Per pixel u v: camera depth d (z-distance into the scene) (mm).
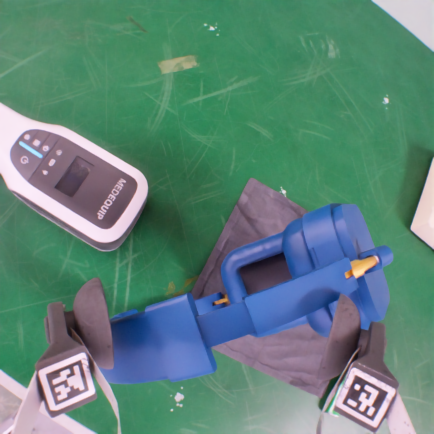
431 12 470
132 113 356
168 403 301
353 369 126
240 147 377
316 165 397
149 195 341
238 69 401
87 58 358
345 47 458
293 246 206
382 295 219
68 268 307
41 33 351
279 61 420
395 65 479
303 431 324
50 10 360
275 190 376
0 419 850
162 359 153
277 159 386
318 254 198
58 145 272
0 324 280
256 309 151
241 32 417
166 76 376
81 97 346
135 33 379
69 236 313
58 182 267
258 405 320
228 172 367
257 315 151
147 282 322
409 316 385
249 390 322
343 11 479
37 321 289
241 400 318
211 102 382
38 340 286
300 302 155
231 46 407
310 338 347
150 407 296
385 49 482
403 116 456
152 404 298
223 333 151
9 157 257
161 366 155
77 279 307
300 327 347
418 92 478
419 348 379
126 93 359
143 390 299
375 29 488
